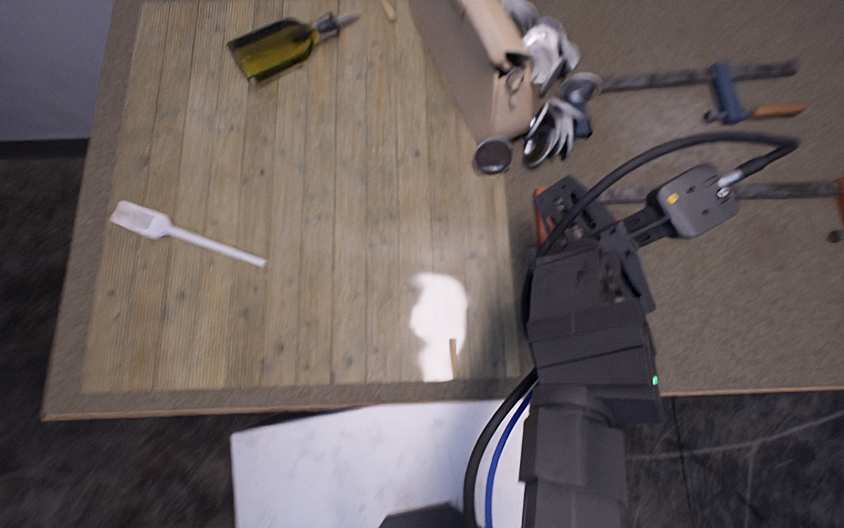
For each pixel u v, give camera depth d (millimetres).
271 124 566
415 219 535
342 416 519
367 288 514
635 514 925
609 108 576
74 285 514
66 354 494
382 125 567
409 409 522
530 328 238
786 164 558
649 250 528
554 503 174
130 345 496
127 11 609
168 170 549
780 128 570
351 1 614
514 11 553
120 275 516
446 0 488
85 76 808
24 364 993
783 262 526
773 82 587
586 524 171
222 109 571
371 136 563
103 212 536
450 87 570
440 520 485
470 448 511
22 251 1058
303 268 519
